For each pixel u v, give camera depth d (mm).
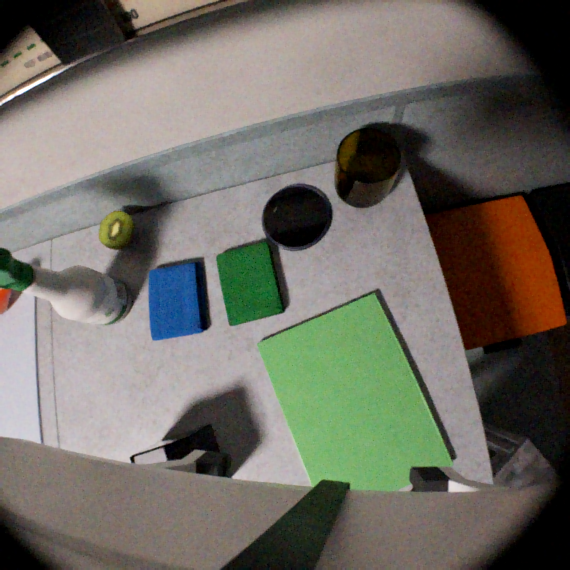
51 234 506
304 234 433
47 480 60
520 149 498
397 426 361
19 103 259
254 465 388
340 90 331
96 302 386
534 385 1107
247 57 274
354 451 363
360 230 429
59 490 56
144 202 476
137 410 427
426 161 502
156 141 357
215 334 431
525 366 1128
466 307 613
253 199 465
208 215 471
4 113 263
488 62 305
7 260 266
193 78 285
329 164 457
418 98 352
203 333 434
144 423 421
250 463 389
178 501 58
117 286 432
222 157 410
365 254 421
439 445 349
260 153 416
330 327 398
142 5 150
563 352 1109
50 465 68
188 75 280
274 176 467
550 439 1050
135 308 459
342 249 427
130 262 477
